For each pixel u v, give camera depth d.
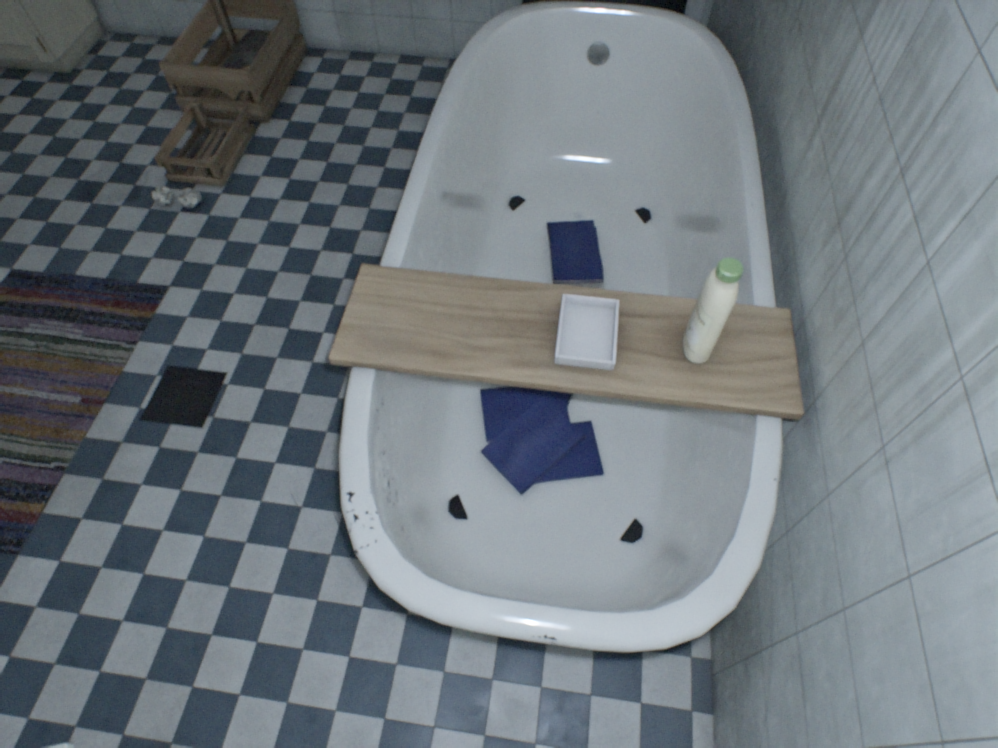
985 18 0.635
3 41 2.308
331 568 1.404
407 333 1.001
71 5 2.394
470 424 1.407
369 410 0.951
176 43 2.186
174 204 2.039
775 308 1.023
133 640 1.326
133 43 2.546
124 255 1.919
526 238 1.717
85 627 1.341
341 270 1.881
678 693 1.266
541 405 1.393
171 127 2.253
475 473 1.344
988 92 0.616
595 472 1.336
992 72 0.614
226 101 2.207
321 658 1.305
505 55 1.578
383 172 2.116
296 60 2.415
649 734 1.228
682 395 0.936
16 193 2.070
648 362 0.968
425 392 1.317
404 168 2.127
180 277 1.870
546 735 1.228
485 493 1.320
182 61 2.228
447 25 2.366
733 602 0.800
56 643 1.324
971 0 0.663
